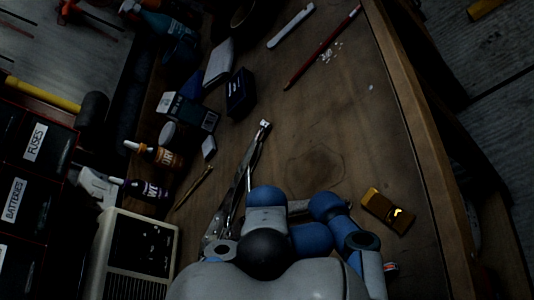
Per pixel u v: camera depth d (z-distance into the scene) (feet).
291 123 1.621
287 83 1.731
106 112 2.218
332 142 1.369
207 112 2.163
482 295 0.806
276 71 1.903
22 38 2.142
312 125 1.500
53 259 1.862
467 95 3.969
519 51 3.562
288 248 0.409
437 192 0.951
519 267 2.353
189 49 2.888
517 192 3.132
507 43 3.722
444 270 0.848
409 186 1.033
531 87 3.330
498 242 2.571
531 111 3.261
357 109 1.327
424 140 1.048
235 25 2.332
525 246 2.879
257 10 2.083
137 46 3.128
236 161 1.869
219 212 1.718
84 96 2.359
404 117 1.144
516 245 2.439
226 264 0.394
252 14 2.081
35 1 2.332
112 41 2.762
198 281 0.368
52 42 2.323
